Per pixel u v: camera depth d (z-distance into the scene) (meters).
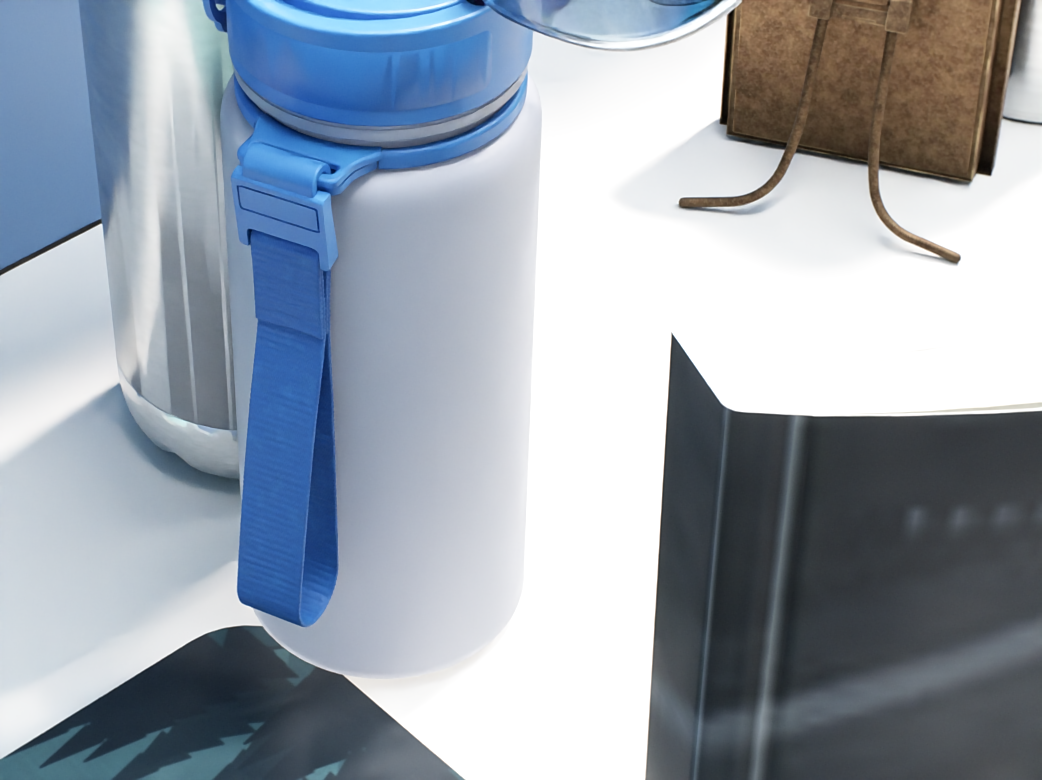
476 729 0.655
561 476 0.724
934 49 0.791
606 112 0.855
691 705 0.542
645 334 0.769
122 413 0.749
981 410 0.479
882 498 0.491
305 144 0.563
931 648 0.520
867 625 0.516
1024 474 0.487
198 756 0.648
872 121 0.789
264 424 0.599
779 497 0.493
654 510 0.713
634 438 0.735
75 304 0.787
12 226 0.794
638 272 0.791
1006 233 0.800
